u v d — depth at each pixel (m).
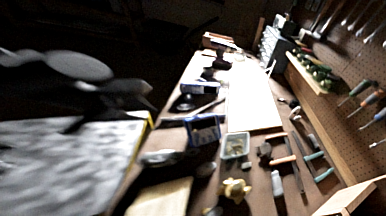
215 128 0.491
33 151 0.366
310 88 0.854
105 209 0.333
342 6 0.647
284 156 0.563
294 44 1.057
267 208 0.400
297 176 0.501
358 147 0.530
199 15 2.133
